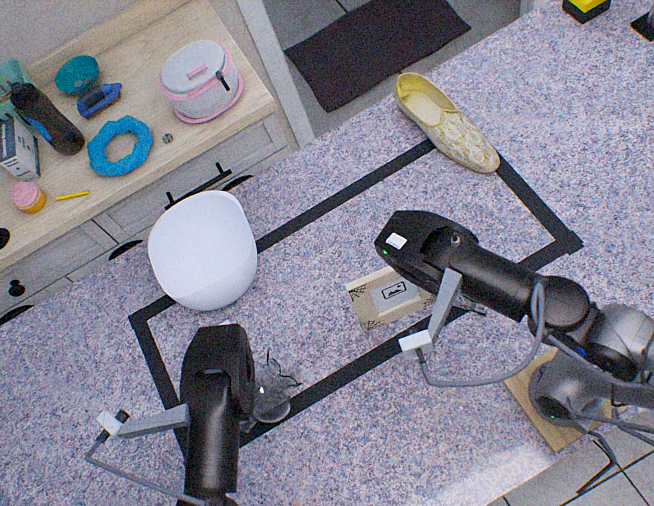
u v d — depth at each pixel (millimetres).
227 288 1082
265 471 1041
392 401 1039
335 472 1011
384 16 2537
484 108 1257
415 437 1004
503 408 989
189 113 1260
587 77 1227
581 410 920
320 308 1151
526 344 1025
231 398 765
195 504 694
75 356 1242
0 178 1373
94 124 1373
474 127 1197
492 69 1296
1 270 1290
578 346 691
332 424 1048
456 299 1062
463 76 1308
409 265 779
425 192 1205
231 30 1627
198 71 1187
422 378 1044
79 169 1322
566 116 1200
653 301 1004
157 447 1110
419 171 1230
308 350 1119
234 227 1253
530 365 993
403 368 1060
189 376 786
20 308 1429
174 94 1299
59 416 1190
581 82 1226
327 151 1311
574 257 1070
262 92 1286
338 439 1034
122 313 1260
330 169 1288
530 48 1295
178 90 1214
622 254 1051
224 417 752
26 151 1321
